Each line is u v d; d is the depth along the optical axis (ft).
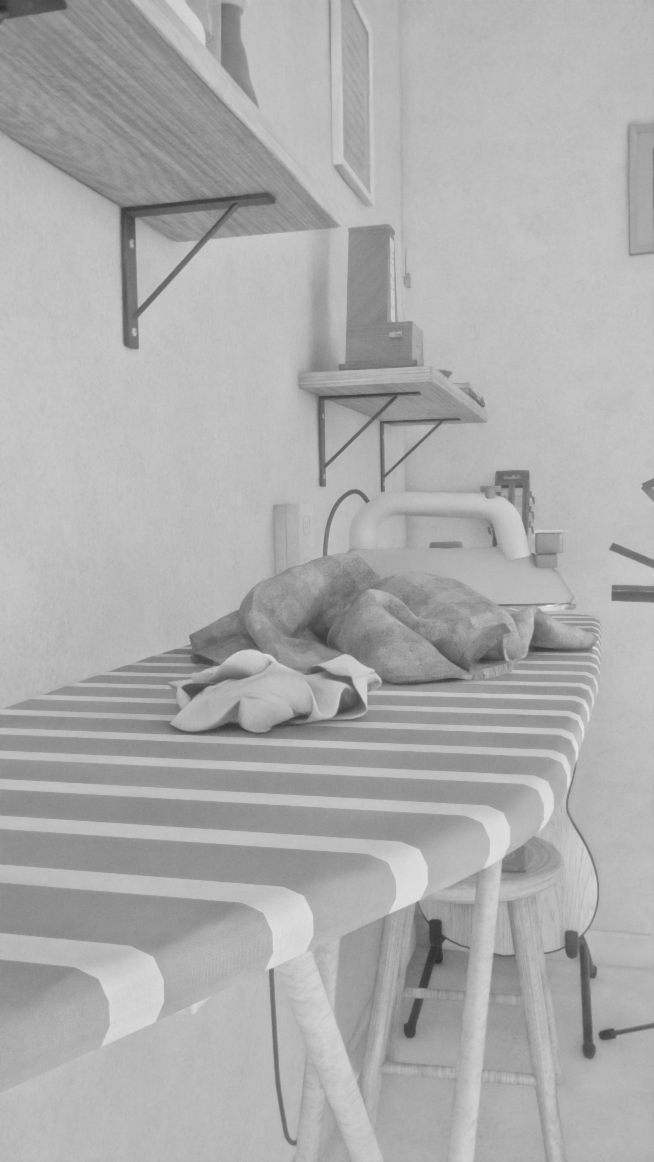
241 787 1.406
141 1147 3.319
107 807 1.319
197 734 1.758
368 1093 5.193
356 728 1.785
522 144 7.319
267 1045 4.556
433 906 6.891
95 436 3.017
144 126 2.514
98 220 3.034
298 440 5.011
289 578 2.635
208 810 1.297
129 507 3.233
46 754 1.627
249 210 3.214
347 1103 2.443
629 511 7.304
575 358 7.327
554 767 1.509
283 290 4.776
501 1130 5.515
